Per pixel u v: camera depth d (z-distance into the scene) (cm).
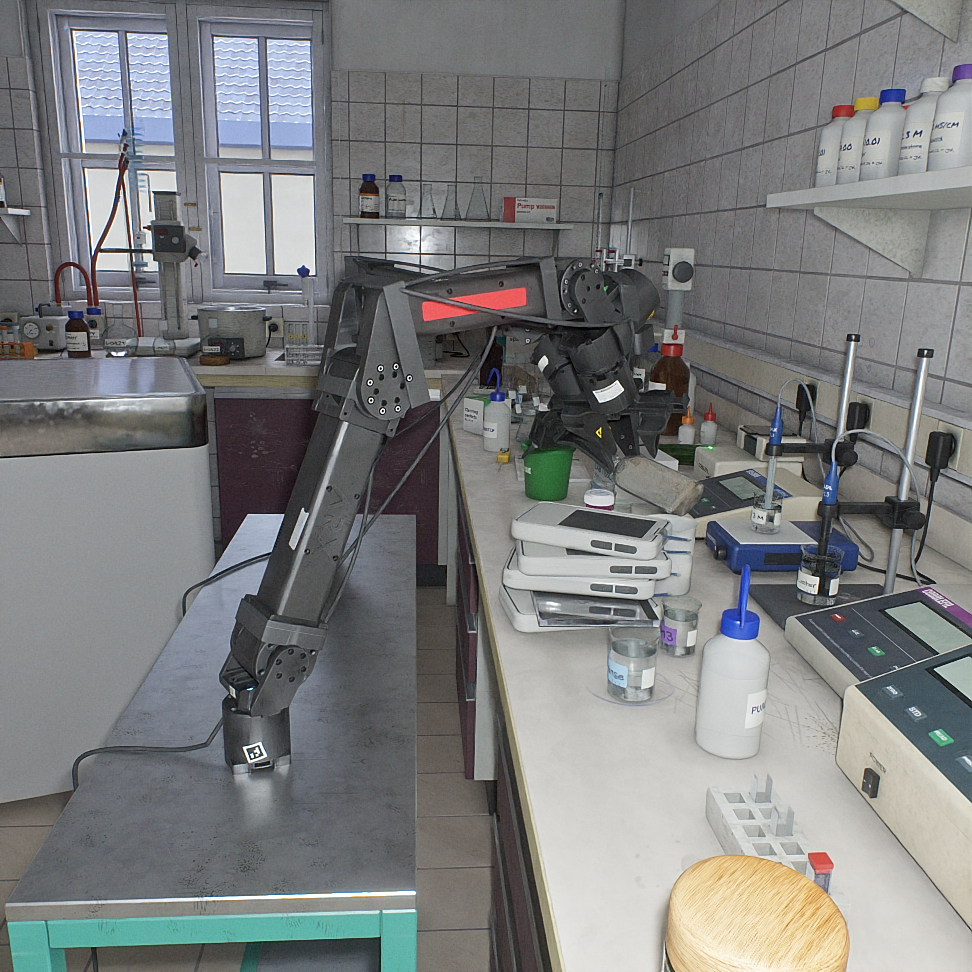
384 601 121.3
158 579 213.5
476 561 137.4
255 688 79.6
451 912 186.2
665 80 302.9
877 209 145.3
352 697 95.4
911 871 67.5
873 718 73.2
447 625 326.8
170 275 358.5
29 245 371.7
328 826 74.2
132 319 382.6
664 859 68.1
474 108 370.3
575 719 88.1
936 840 64.3
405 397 80.1
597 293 91.5
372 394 78.0
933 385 145.4
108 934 66.1
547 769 79.5
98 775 80.4
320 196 381.6
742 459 167.9
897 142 125.4
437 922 183.3
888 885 66.0
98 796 77.4
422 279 77.6
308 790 79.0
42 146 368.4
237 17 361.2
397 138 371.2
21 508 198.1
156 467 206.7
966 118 108.0
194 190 377.2
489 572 127.3
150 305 381.6
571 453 163.0
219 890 66.6
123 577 210.3
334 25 358.9
